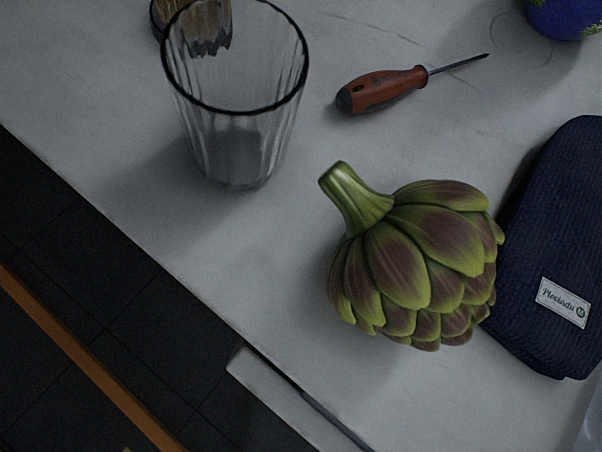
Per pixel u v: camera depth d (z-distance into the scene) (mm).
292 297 231
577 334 228
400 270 154
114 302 899
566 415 235
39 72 249
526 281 233
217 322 921
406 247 157
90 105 248
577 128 275
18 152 968
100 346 867
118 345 873
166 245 229
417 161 272
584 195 257
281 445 863
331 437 233
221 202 242
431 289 155
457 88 298
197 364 887
